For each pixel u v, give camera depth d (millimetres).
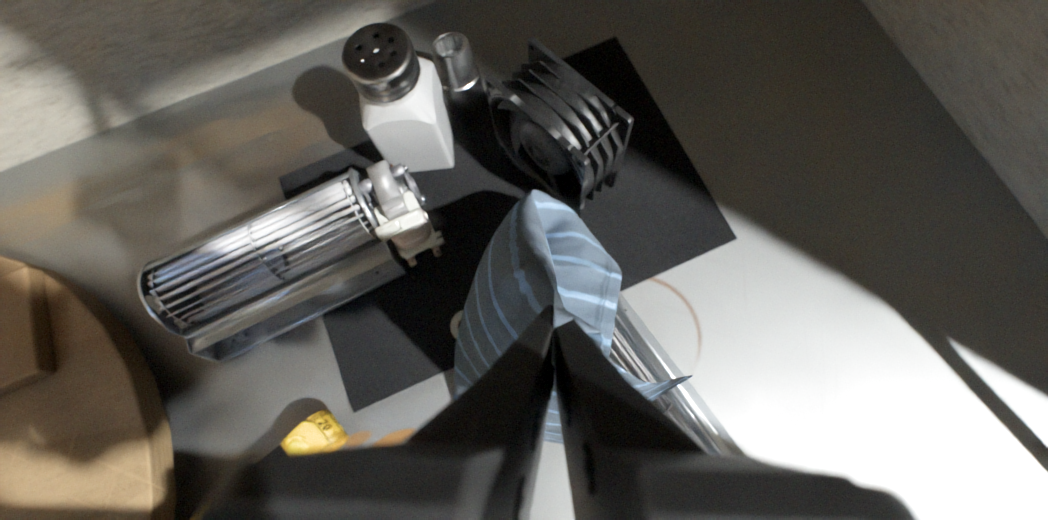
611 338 259
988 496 275
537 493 289
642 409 80
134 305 336
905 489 278
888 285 310
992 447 281
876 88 347
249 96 377
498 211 336
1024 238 313
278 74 381
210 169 361
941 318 302
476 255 328
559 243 286
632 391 85
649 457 60
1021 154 307
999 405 287
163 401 317
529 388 86
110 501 267
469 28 382
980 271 309
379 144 308
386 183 288
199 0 319
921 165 330
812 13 367
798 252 319
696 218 326
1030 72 286
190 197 356
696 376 302
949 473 279
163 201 356
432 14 388
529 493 96
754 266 318
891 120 340
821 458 285
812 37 362
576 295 264
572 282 267
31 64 313
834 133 340
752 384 298
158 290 283
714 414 295
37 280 299
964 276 308
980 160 328
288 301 299
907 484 279
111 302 338
